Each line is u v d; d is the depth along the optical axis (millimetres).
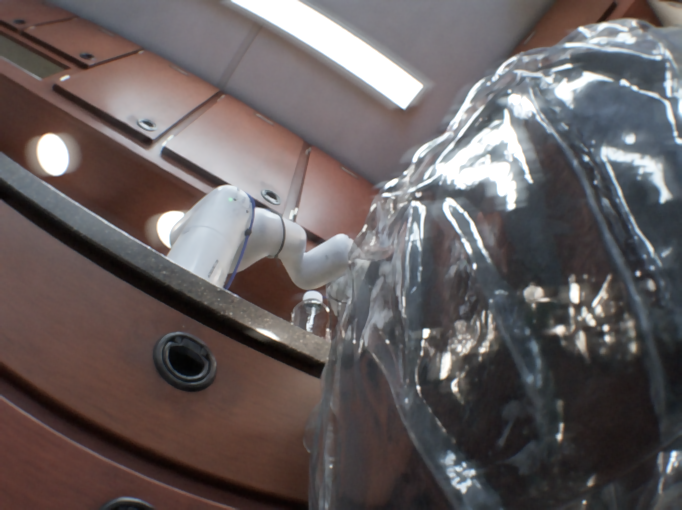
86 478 202
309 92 1490
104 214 954
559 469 86
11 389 217
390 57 1387
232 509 258
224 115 1266
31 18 915
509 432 104
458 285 158
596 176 114
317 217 1140
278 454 326
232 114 1313
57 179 885
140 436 257
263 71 1436
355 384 231
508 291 129
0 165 307
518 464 97
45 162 823
